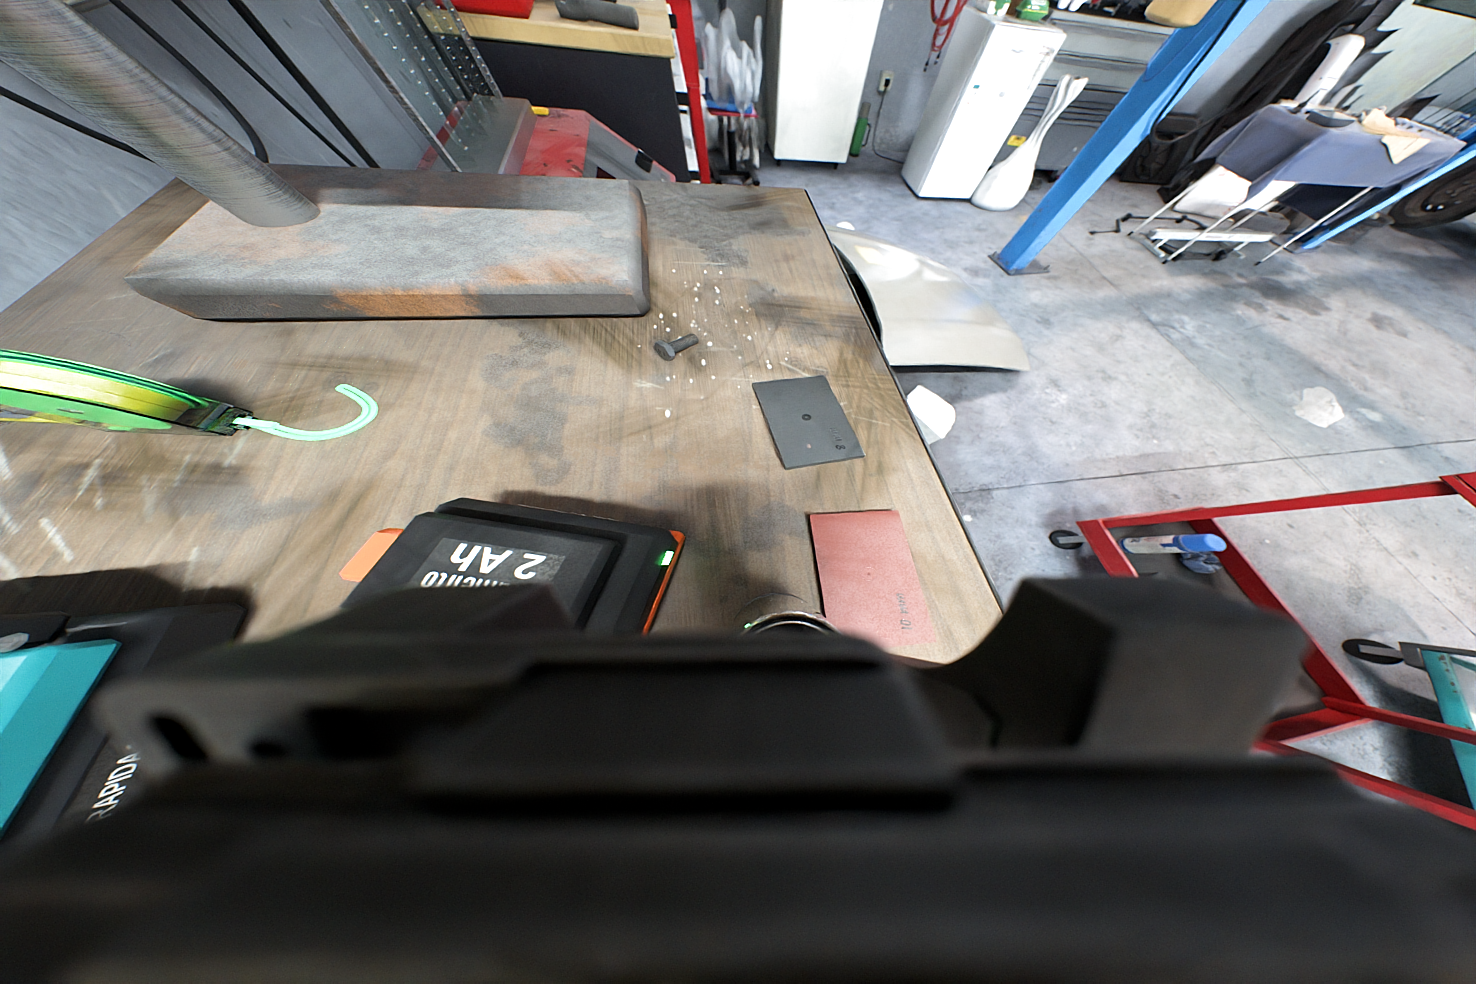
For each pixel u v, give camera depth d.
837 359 0.255
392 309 0.218
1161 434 1.451
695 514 0.186
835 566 0.174
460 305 0.221
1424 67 3.924
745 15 1.907
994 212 2.315
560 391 0.216
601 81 0.663
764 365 0.245
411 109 0.376
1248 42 2.282
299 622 0.146
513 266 0.220
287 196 0.210
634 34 0.608
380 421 0.194
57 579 0.145
